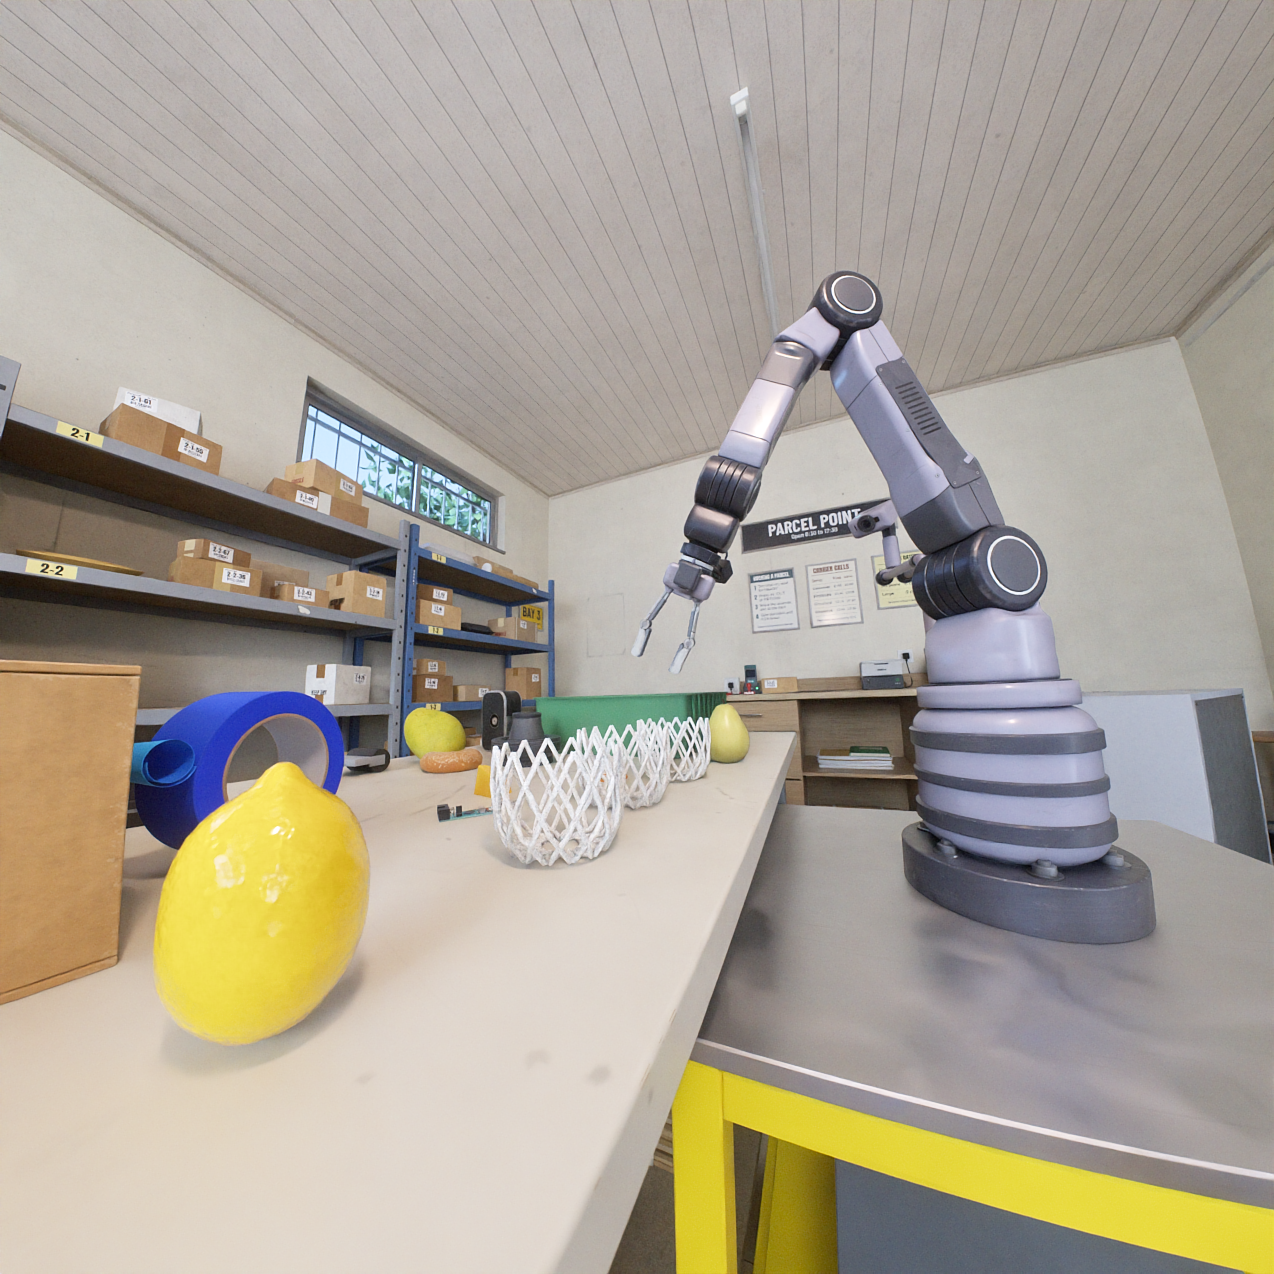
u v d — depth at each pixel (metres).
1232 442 1.794
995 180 1.386
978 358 2.246
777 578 2.842
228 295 1.641
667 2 0.988
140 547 1.365
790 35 1.049
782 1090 0.218
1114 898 0.295
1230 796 1.038
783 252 1.681
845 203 1.487
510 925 0.178
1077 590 2.111
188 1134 0.083
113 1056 0.102
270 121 1.176
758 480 0.411
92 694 0.145
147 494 1.321
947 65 1.094
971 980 0.270
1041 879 0.321
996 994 0.255
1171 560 1.943
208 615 1.506
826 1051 0.224
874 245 1.643
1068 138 1.245
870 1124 0.197
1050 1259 0.331
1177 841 0.457
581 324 2.027
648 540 3.334
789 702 2.112
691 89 1.168
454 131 1.248
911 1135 0.189
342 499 1.674
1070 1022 0.225
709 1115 0.229
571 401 2.591
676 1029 0.127
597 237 1.611
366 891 0.130
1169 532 1.957
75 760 0.139
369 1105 0.093
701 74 1.134
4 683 0.126
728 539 0.418
